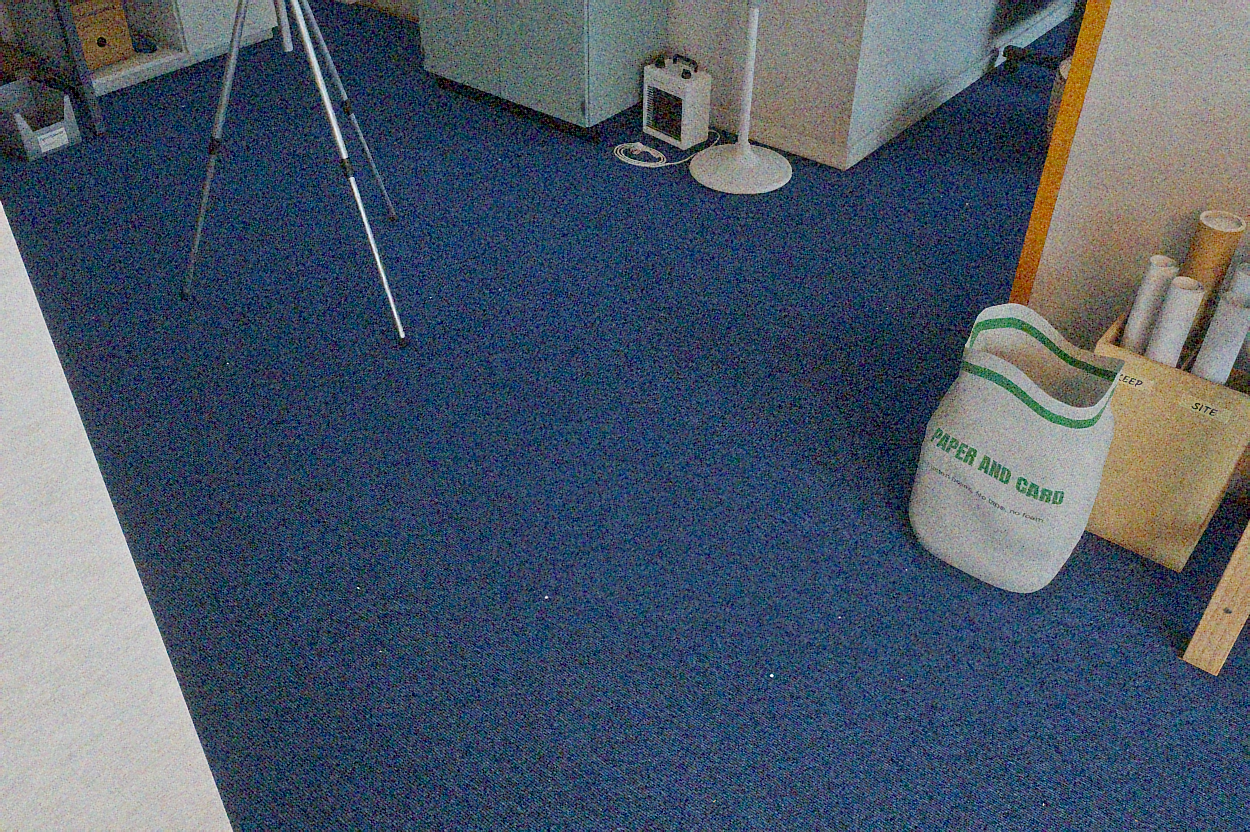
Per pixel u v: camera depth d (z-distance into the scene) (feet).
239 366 9.505
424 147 12.807
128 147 12.740
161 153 12.629
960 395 7.112
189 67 14.579
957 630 7.320
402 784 6.399
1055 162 7.988
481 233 11.292
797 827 6.211
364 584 7.588
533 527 8.028
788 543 7.926
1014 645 7.227
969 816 6.273
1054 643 7.243
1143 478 7.558
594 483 8.398
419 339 9.838
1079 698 6.907
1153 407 7.263
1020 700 6.891
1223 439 7.066
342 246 11.069
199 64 14.661
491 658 7.108
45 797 2.303
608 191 12.016
